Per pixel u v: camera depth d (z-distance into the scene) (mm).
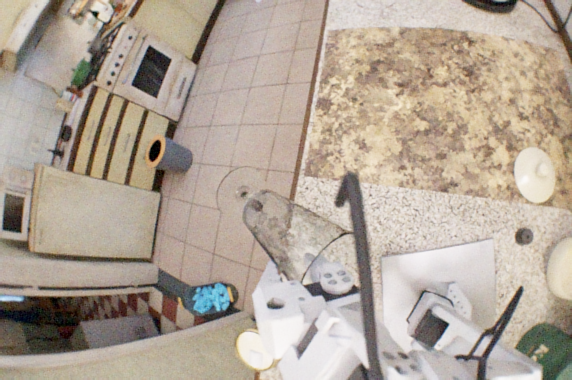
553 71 251
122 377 538
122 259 1770
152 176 1859
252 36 1897
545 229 246
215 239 1655
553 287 192
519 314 240
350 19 471
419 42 393
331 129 445
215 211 1696
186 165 1848
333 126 445
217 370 776
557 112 248
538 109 271
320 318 113
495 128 312
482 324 259
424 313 221
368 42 442
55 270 1079
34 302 2370
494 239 291
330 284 155
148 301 1896
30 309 2158
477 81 334
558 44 238
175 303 1738
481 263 283
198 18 1941
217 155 1782
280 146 1559
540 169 238
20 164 1184
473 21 342
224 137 1785
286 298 149
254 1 2021
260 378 412
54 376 362
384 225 377
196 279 1675
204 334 1045
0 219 829
